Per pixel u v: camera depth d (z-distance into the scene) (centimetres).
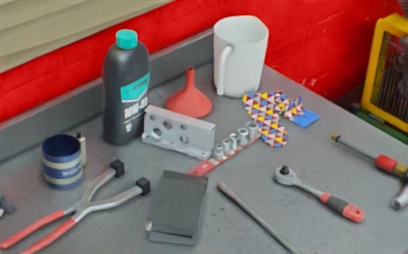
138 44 160.6
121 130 166.5
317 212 156.0
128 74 159.8
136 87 163.3
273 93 184.2
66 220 150.1
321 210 156.5
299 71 232.0
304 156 169.4
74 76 168.4
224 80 182.6
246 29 186.1
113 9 165.1
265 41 178.7
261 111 180.8
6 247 143.0
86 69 170.0
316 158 169.1
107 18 165.0
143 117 169.9
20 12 147.9
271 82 190.7
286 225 152.6
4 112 158.8
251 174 163.8
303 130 176.6
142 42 178.6
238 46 175.7
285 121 178.8
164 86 186.7
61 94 168.1
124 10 167.5
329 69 244.1
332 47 239.3
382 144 174.3
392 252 148.3
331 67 244.4
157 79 185.1
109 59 158.4
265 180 162.6
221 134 173.7
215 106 181.7
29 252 141.8
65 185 156.6
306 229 152.0
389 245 149.7
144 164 164.3
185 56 188.4
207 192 158.7
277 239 148.9
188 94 177.0
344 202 155.3
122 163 159.7
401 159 170.5
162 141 168.6
